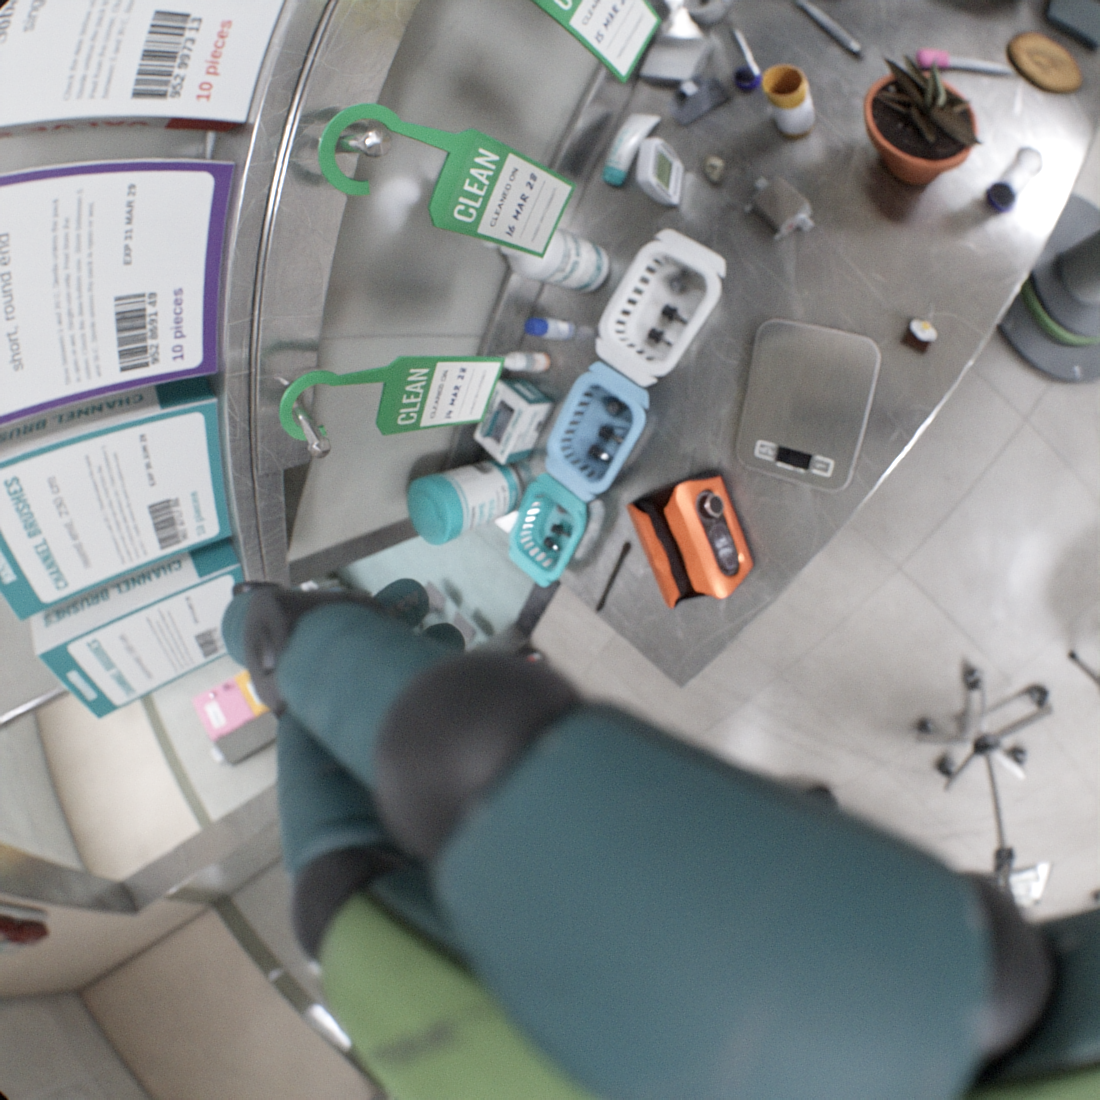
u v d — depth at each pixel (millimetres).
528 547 756
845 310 362
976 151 198
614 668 1921
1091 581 693
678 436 531
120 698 237
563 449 641
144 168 85
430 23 187
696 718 1743
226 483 245
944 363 319
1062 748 809
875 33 181
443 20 190
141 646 237
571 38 270
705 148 363
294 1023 850
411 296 430
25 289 70
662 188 370
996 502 851
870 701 1258
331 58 75
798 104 245
